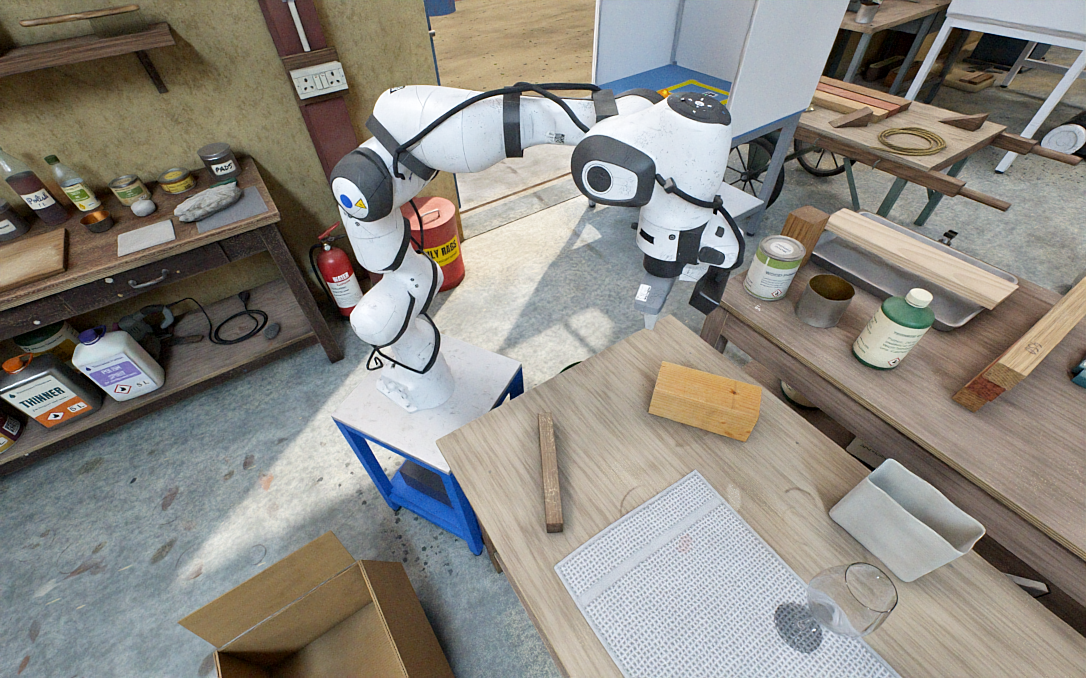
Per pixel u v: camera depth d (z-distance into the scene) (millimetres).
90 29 1488
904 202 2859
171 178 1712
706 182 508
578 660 717
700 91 2378
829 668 692
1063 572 810
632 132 510
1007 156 2957
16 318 1421
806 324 1137
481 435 1003
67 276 1403
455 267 2450
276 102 1876
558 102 563
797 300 1197
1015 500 820
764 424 986
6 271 1406
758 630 729
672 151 493
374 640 1394
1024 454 878
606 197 553
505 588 1479
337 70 1686
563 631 745
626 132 513
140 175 1785
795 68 1944
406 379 1168
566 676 1152
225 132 1846
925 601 747
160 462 1863
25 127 1544
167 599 1509
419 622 1272
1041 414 934
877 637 718
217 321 2099
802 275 1263
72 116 1587
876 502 743
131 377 1752
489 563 1534
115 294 1510
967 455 883
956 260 1160
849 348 1078
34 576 1581
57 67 1500
